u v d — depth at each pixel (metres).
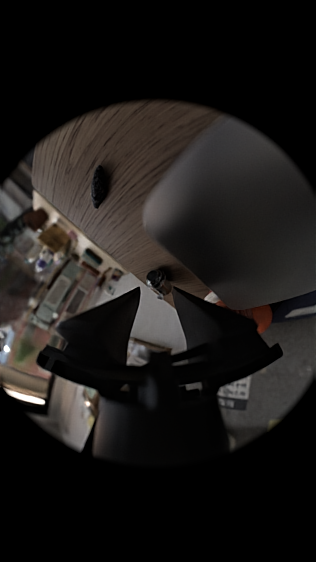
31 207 0.526
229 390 0.139
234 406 0.107
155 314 0.452
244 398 0.106
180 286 0.156
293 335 0.106
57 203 0.069
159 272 0.122
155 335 0.387
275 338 0.137
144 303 0.545
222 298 0.069
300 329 0.098
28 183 0.395
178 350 0.297
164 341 0.347
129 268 0.150
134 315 0.092
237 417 0.084
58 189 0.055
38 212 0.383
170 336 0.346
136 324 0.490
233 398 0.121
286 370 0.081
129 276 0.882
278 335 0.135
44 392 0.385
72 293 0.680
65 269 0.651
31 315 0.407
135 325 0.490
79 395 0.395
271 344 0.137
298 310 0.084
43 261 0.492
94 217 0.084
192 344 0.066
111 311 0.052
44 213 0.430
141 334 0.433
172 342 0.327
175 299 0.101
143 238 0.098
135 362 0.313
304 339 0.081
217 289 0.061
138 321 0.494
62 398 0.470
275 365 0.106
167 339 0.345
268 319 0.091
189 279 0.136
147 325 0.443
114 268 0.904
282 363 0.096
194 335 0.063
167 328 0.373
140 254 0.119
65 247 0.663
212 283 0.058
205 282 0.059
